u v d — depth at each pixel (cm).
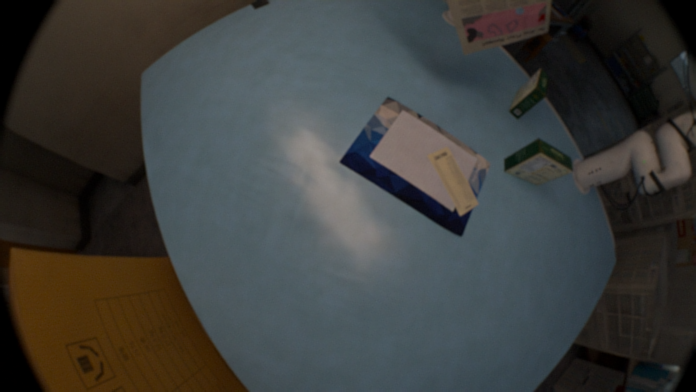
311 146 44.4
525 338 39.1
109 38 33.9
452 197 44.1
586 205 48.0
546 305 41.0
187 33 67.4
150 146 41.8
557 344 38.8
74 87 32.4
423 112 47.9
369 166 44.3
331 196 42.7
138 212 120.0
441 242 42.4
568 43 227.5
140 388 14.0
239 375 33.8
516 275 42.1
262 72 47.6
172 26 57.5
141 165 114.9
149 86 45.6
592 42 257.8
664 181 15.7
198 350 33.3
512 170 44.6
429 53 52.6
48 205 56.1
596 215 47.8
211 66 47.6
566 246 44.5
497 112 50.3
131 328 20.3
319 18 53.3
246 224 40.4
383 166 44.5
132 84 65.2
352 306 39.0
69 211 84.7
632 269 46.5
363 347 37.4
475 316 39.8
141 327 22.7
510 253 43.0
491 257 42.5
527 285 41.8
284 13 53.4
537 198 46.3
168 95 45.1
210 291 37.1
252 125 44.5
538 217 45.3
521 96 46.1
